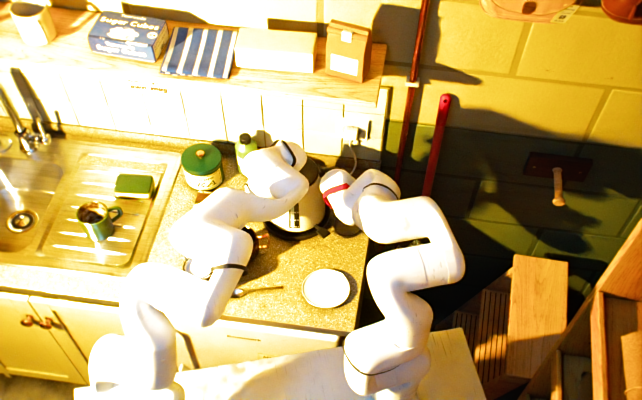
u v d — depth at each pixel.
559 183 2.078
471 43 1.805
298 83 1.755
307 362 1.904
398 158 2.180
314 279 2.029
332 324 1.968
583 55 1.787
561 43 1.766
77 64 1.776
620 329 1.498
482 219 2.428
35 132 2.236
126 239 2.106
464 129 2.072
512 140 2.081
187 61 1.776
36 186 2.355
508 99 1.948
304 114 2.090
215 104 2.106
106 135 2.291
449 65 1.876
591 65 1.810
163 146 2.297
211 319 1.381
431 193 2.345
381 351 1.485
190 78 1.757
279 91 1.740
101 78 2.081
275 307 1.993
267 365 1.897
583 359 1.789
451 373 1.895
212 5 1.816
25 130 2.249
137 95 2.120
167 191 2.196
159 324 1.412
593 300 1.539
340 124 2.091
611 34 1.723
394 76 1.935
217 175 2.165
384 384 1.581
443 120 1.998
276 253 2.088
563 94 1.906
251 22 1.845
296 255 2.086
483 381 2.396
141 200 2.185
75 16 1.870
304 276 2.048
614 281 1.485
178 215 2.153
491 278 2.737
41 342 2.398
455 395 1.863
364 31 1.647
